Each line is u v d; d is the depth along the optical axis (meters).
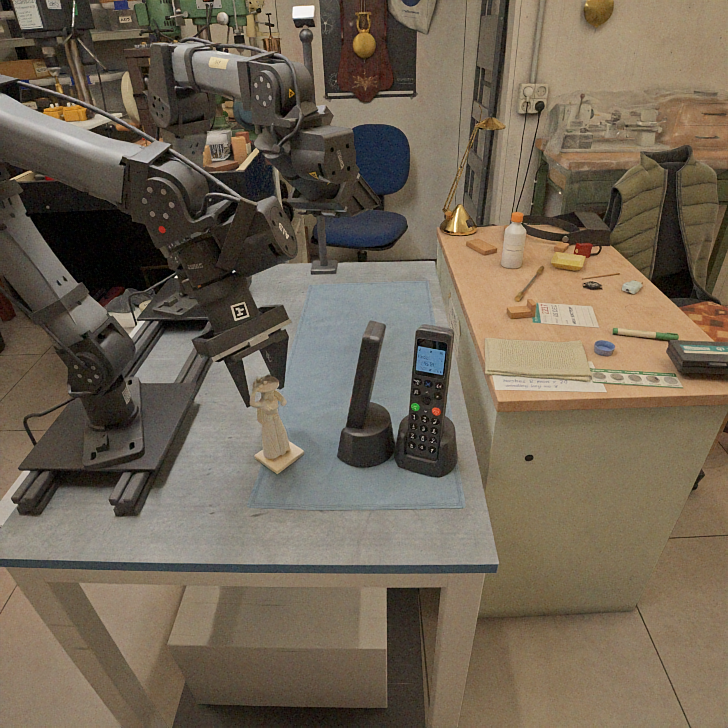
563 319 1.199
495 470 1.070
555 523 1.167
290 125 0.628
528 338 1.134
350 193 0.753
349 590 0.958
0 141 0.492
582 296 1.297
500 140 2.263
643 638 1.316
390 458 0.702
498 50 2.179
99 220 1.771
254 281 1.198
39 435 2.062
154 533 0.607
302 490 0.658
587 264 1.463
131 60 1.598
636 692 1.207
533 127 2.198
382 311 1.055
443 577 0.593
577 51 2.036
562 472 1.076
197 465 0.701
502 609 1.362
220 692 0.974
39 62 2.492
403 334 0.976
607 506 1.138
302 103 0.644
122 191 0.507
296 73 0.633
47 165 0.501
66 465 0.654
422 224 3.293
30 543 0.597
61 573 0.609
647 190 1.674
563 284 1.357
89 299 0.638
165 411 0.743
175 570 0.581
